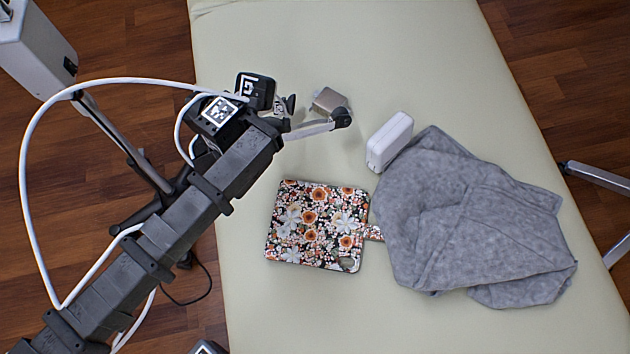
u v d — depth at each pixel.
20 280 1.472
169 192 1.394
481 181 0.754
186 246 0.475
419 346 0.676
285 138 0.674
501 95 0.841
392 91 0.864
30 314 1.423
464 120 0.825
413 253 0.710
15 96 1.787
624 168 1.452
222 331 1.352
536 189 0.756
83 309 0.431
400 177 0.761
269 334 0.702
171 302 1.400
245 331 0.712
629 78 1.584
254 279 0.739
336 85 0.881
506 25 1.724
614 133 1.504
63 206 1.569
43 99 0.867
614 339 0.659
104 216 1.540
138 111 1.707
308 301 0.717
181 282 1.423
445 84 0.860
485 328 0.679
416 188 0.752
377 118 0.843
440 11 0.934
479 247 0.672
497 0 1.777
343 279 0.727
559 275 0.679
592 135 1.508
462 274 0.664
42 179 1.621
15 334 1.401
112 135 1.038
